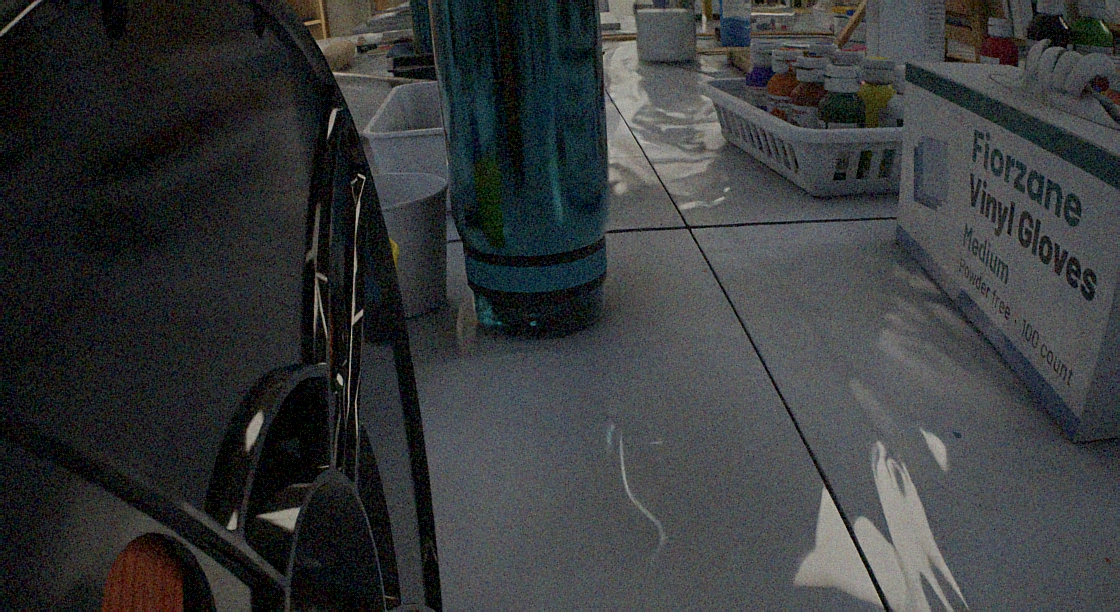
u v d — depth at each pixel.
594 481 0.305
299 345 0.115
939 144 0.423
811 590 0.241
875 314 0.416
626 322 0.427
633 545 0.270
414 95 0.787
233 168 0.092
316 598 0.139
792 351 0.386
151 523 0.064
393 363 0.187
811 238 0.523
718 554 0.262
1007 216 0.349
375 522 0.154
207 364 0.081
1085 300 0.283
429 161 0.588
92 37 0.058
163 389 0.070
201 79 0.083
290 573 0.092
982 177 0.372
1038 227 0.319
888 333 0.395
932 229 0.446
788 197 0.604
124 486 0.059
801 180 0.605
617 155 0.743
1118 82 0.638
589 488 0.301
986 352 0.370
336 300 0.144
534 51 0.345
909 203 0.480
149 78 0.070
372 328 0.167
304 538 0.136
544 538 0.276
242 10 0.096
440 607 0.204
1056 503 0.262
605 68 1.256
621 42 1.590
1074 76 0.319
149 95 0.070
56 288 0.053
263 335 0.100
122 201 0.064
